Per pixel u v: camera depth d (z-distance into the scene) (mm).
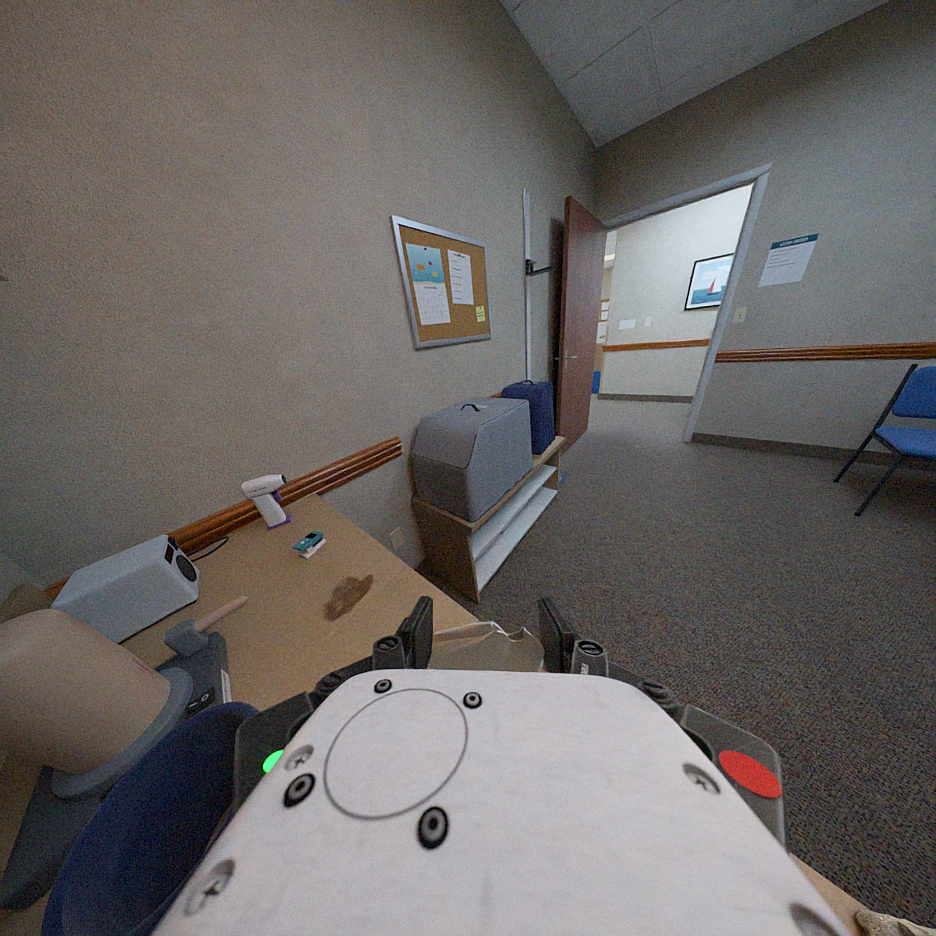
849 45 1308
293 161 679
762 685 870
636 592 1237
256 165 627
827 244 1623
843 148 1449
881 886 530
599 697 65
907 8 1176
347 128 757
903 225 1432
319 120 701
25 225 420
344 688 71
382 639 106
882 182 1418
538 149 1505
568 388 2350
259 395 734
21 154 402
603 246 2303
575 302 2057
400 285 1006
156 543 474
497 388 1701
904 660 868
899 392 1426
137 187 501
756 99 1560
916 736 713
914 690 798
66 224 450
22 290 431
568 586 1314
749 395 2162
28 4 373
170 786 206
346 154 770
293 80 641
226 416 687
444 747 50
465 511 1038
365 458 1015
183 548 655
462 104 1043
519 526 1649
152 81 483
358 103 763
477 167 1178
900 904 509
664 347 3563
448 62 955
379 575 496
